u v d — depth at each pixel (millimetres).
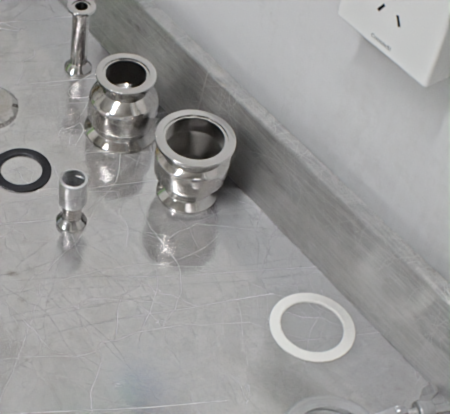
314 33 864
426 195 825
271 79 933
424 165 815
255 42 933
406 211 851
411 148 820
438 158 800
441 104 777
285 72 913
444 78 739
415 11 714
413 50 729
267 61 928
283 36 898
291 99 920
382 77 817
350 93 854
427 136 801
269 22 906
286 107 930
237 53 960
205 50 1001
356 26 767
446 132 783
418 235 850
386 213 872
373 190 875
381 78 819
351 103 858
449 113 773
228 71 982
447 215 814
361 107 850
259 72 944
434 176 810
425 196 826
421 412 806
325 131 898
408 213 850
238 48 956
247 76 961
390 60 803
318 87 884
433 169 808
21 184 955
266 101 951
